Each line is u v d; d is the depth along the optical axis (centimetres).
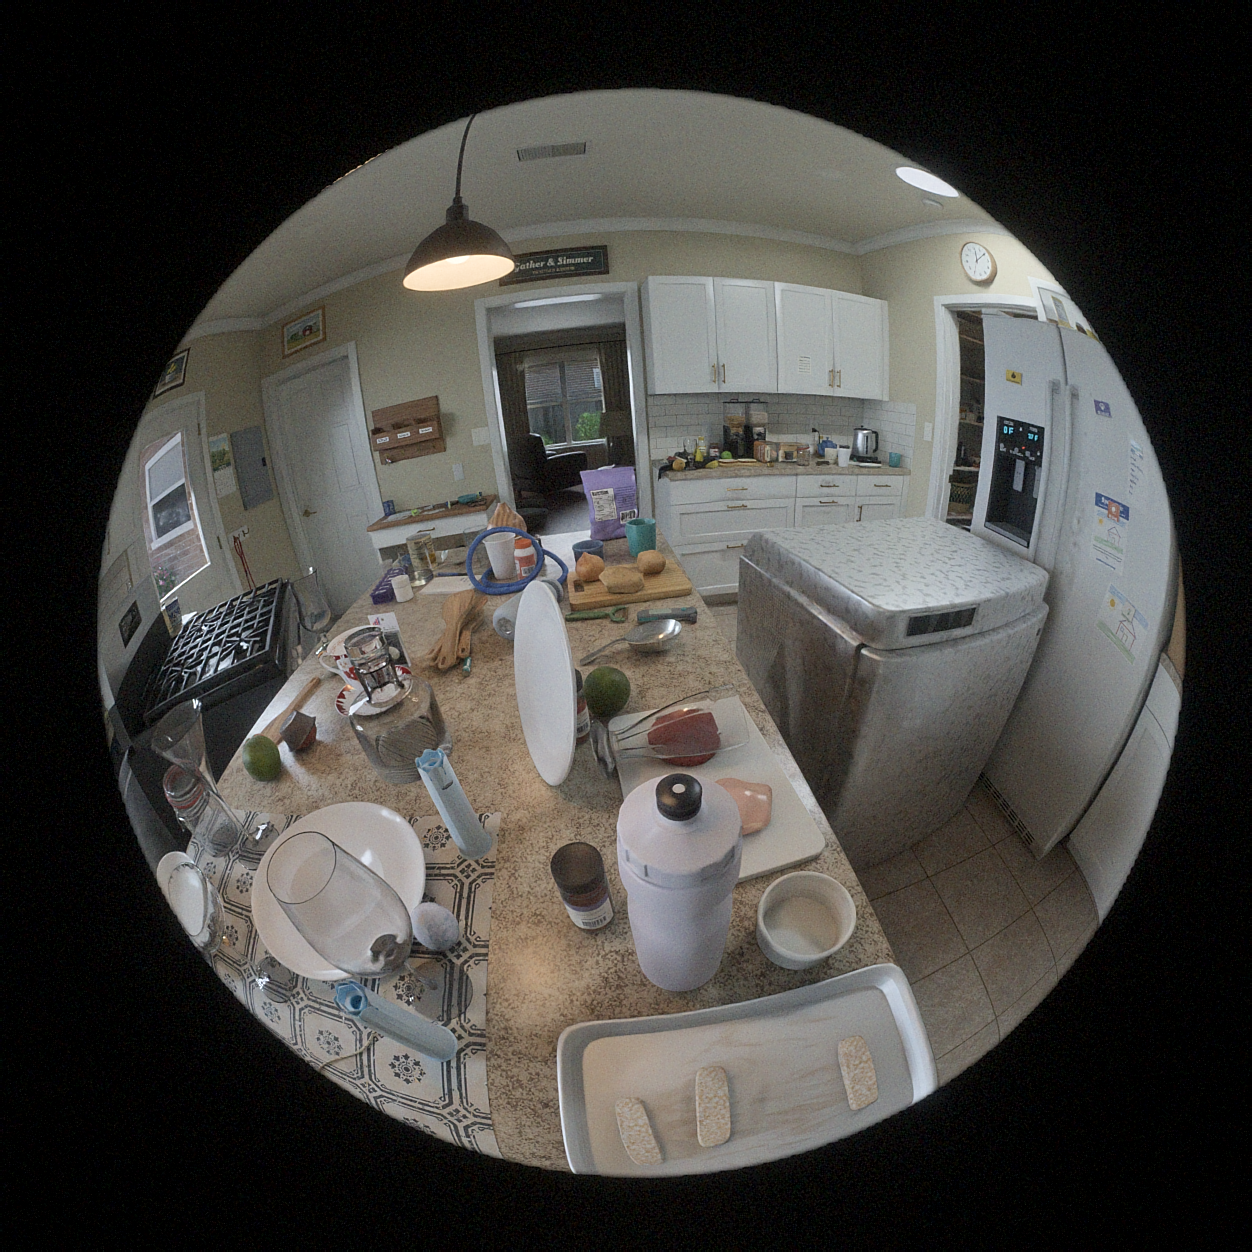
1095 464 71.7
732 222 213.0
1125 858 57.7
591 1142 17.0
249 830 43.8
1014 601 82.8
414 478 280.4
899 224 161.5
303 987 26.2
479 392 259.9
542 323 546.5
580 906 36.2
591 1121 19.5
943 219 124.9
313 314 203.1
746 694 67.9
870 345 242.0
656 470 286.0
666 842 20.8
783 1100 19.8
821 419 295.7
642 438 289.4
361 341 225.2
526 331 590.3
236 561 215.1
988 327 95.3
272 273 123.0
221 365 160.8
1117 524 68.4
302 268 144.1
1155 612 55.7
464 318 233.1
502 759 58.7
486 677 76.6
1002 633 82.6
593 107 69.1
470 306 229.6
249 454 216.6
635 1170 12.9
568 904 33.9
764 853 42.3
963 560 97.5
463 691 73.2
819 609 98.0
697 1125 18.2
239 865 38.1
